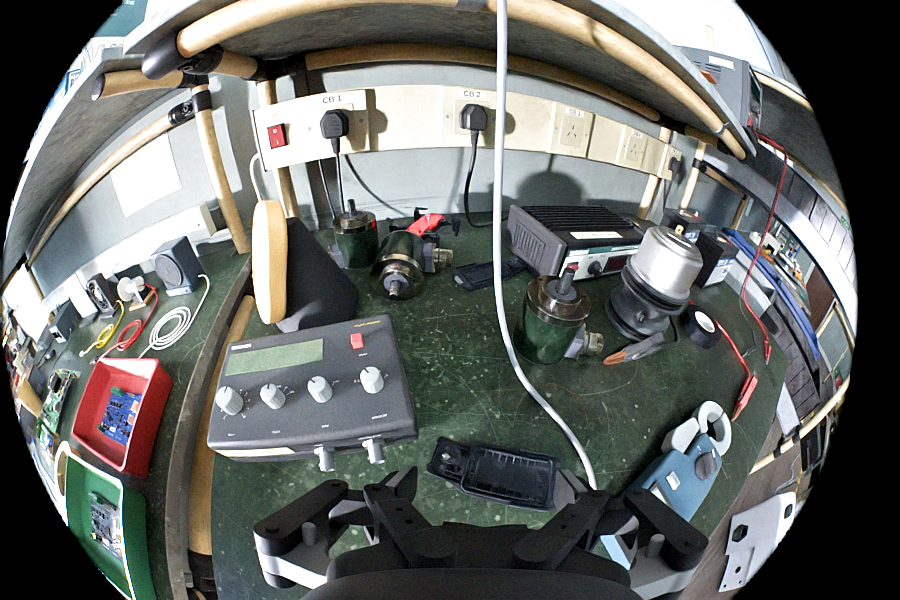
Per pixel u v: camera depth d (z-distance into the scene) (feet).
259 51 0.521
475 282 0.967
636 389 0.609
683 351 0.690
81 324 0.685
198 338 0.764
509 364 0.719
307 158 0.913
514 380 0.677
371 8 0.408
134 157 0.694
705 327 0.748
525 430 0.563
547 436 0.544
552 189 1.630
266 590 0.217
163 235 0.932
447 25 0.583
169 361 0.661
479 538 0.189
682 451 0.369
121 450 0.319
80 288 0.629
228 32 0.209
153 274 1.160
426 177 1.422
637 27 0.240
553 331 0.604
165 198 0.982
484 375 0.694
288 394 0.479
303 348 0.572
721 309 0.856
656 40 0.253
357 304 0.858
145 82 0.259
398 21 0.535
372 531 0.259
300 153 0.905
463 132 0.977
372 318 0.656
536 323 0.628
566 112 0.953
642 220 1.732
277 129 0.788
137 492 0.240
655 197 1.801
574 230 0.921
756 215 2.707
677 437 0.403
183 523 0.376
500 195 0.455
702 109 0.429
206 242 1.287
